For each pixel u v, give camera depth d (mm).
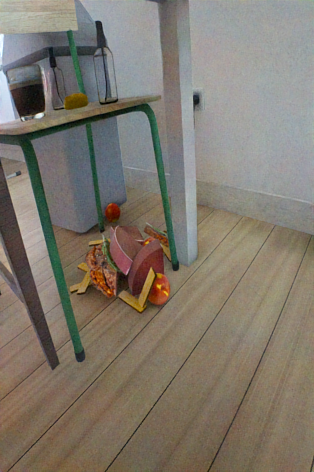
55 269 517
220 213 1131
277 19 759
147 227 935
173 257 819
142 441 440
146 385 529
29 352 630
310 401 451
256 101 900
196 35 967
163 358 579
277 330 596
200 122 1094
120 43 1247
